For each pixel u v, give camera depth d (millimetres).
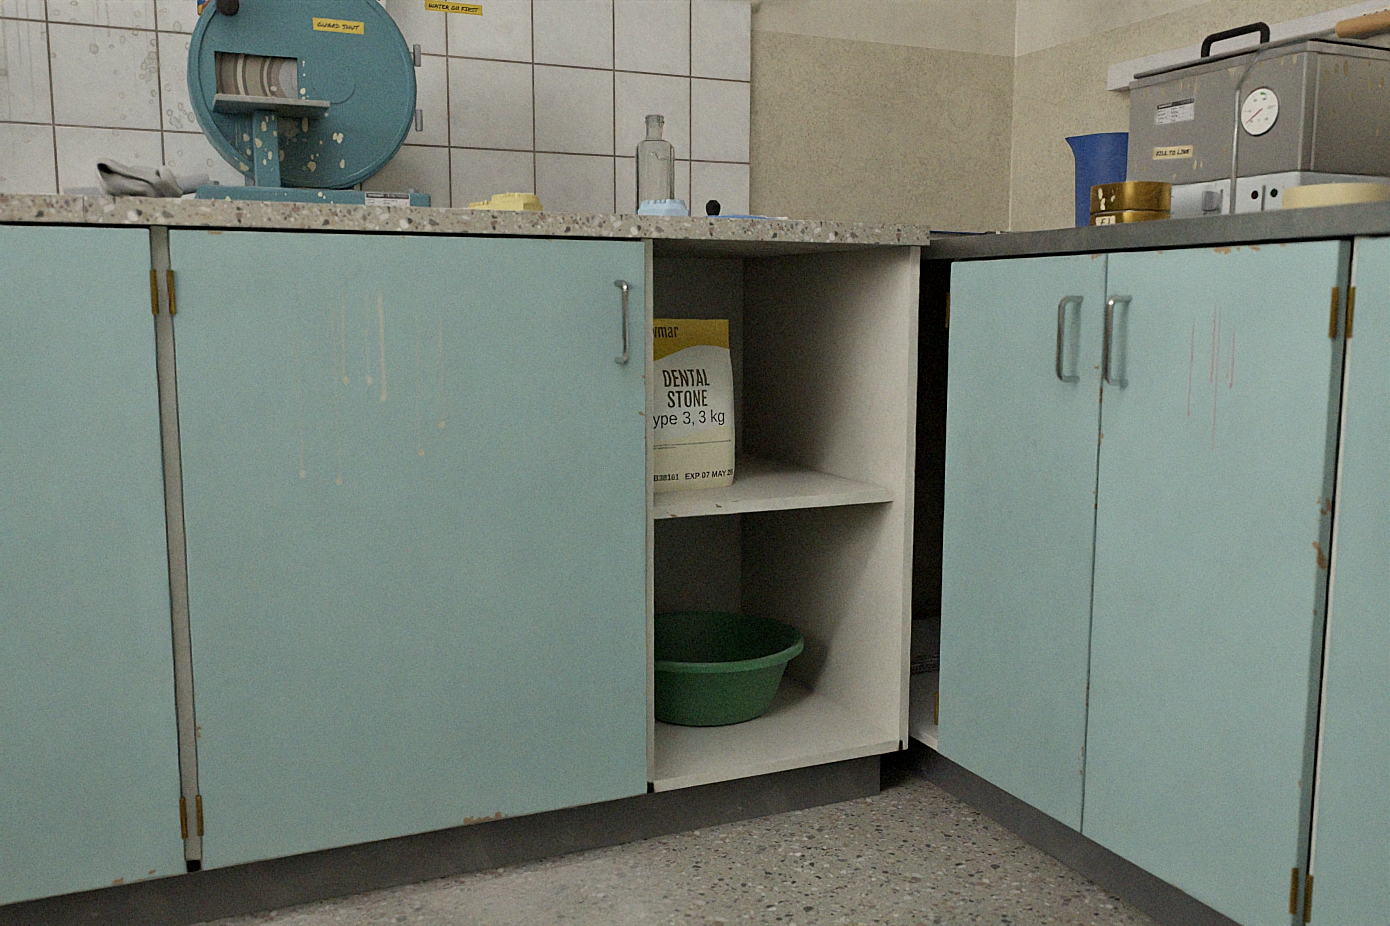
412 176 2057
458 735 1587
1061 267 1559
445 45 2054
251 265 1416
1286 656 1275
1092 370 1517
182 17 1887
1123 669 1494
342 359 1471
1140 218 1556
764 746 1872
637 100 2203
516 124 2119
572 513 1615
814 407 2091
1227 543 1338
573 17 2137
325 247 1447
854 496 1848
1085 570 1547
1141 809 1478
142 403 1386
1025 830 1790
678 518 2321
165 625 1425
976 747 1776
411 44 2031
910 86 2449
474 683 1587
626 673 1675
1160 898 1550
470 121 2086
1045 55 2460
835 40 2368
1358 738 1202
